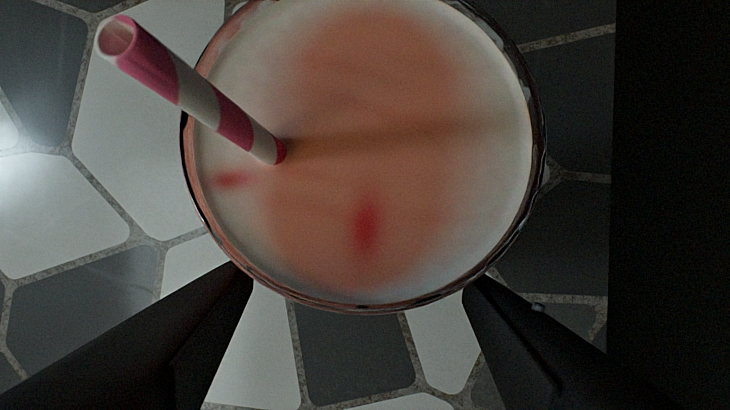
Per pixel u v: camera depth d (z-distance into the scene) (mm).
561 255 301
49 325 321
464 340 307
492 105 106
